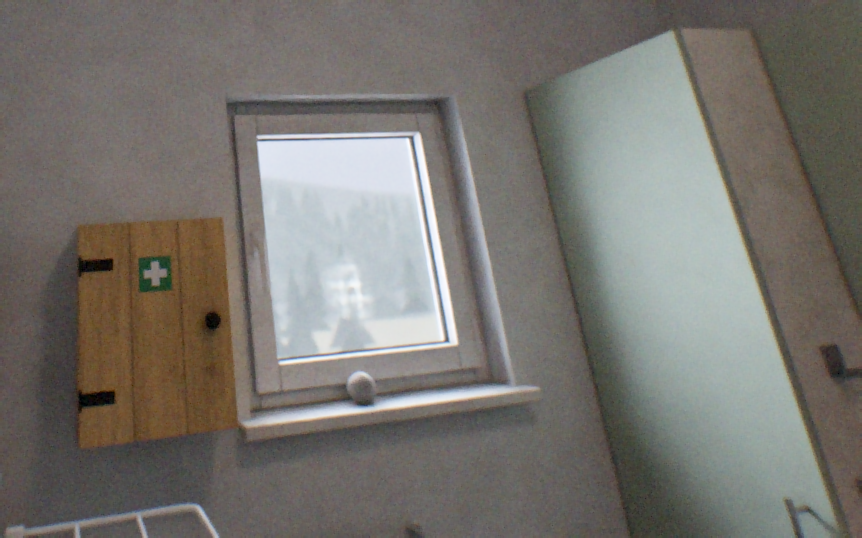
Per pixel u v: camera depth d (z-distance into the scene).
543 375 1.613
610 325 1.582
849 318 1.270
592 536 1.507
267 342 1.549
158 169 1.570
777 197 1.332
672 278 1.424
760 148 1.367
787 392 1.197
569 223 1.713
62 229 1.472
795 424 1.183
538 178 1.806
